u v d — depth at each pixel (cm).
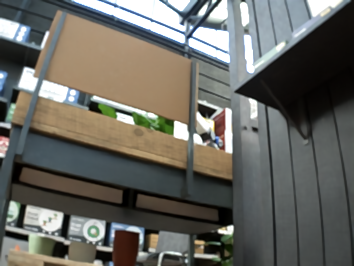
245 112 148.8
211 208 205.6
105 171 134.9
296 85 109.4
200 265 417.7
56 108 131.6
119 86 149.4
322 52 92.9
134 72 156.8
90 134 134.9
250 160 138.7
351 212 83.8
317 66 99.1
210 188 157.9
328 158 97.0
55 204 180.7
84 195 169.3
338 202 89.0
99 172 133.4
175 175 151.0
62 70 137.8
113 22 499.8
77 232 328.8
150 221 201.5
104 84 145.8
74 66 141.6
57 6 485.7
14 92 354.5
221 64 621.0
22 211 338.6
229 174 163.5
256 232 128.6
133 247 189.1
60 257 339.9
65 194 161.7
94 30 154.8
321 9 114.0
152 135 149.9
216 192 158.7
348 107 94.3
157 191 143.3
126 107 413.5
